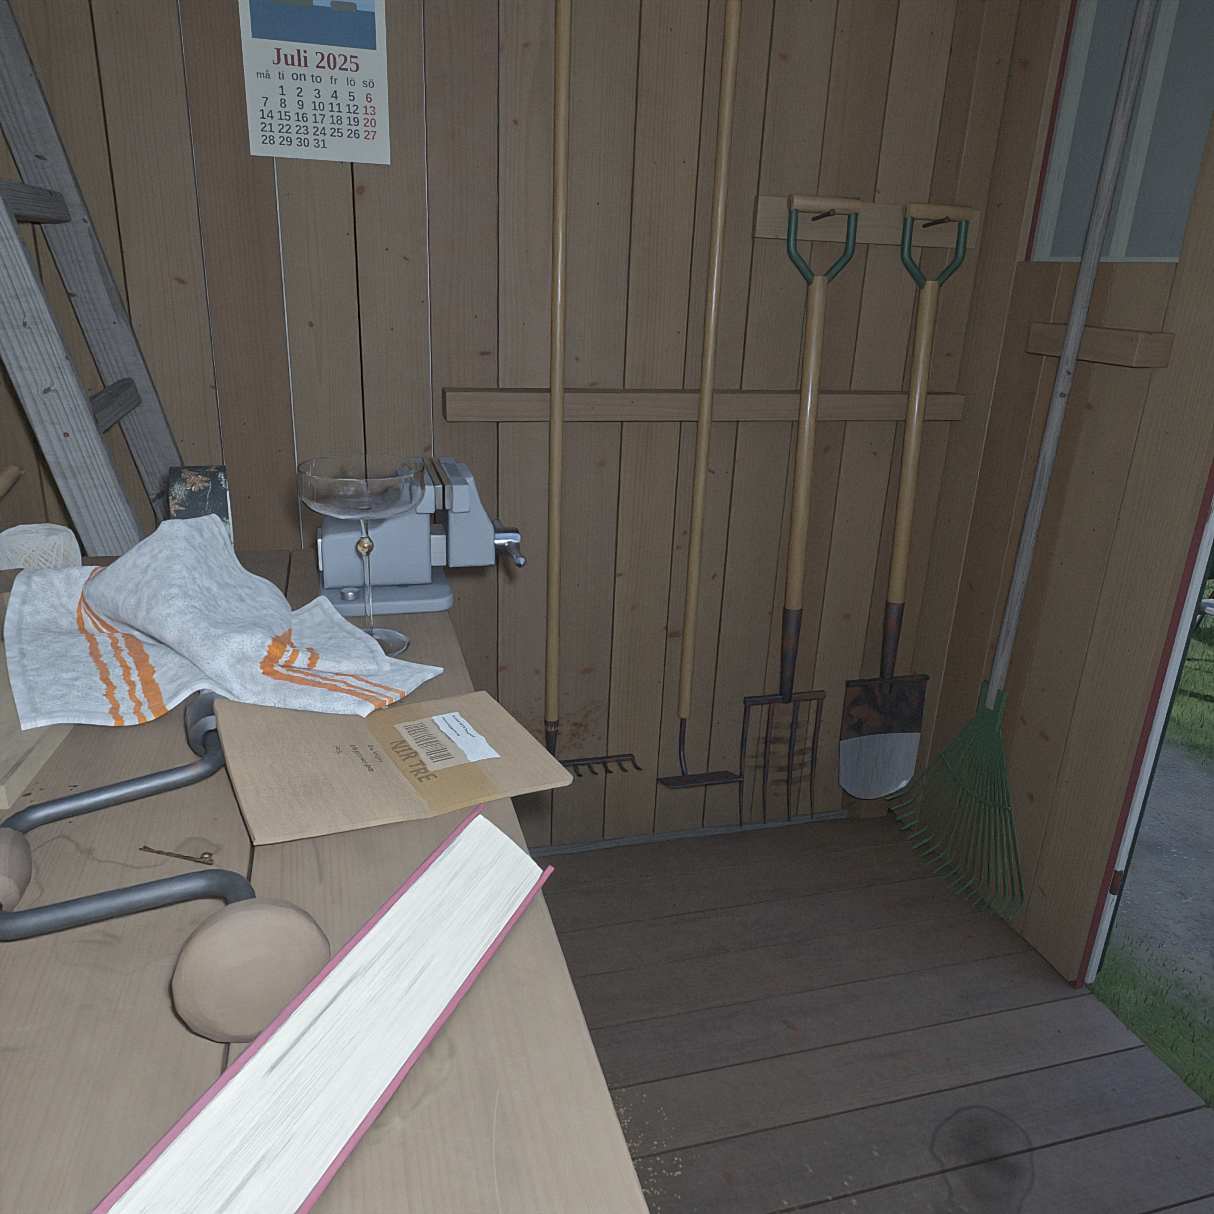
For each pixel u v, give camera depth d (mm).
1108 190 1410
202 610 742
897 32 1641
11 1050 404
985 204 1776
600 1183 356
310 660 725
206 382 1534
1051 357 1649
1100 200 1418
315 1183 227
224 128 1421
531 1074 403
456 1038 420
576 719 1935
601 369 1703
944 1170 1350
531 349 1657
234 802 593
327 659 733
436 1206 345
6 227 990
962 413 1890
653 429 1766
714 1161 1345
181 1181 209
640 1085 1466
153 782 567
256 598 830
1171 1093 1492
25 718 641
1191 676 3128
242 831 563
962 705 1941
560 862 2005
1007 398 1761
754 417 1742
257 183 1457
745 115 1620
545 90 1523
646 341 1706
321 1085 241
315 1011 255
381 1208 343
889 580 1900
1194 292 1367
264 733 626
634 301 1676
